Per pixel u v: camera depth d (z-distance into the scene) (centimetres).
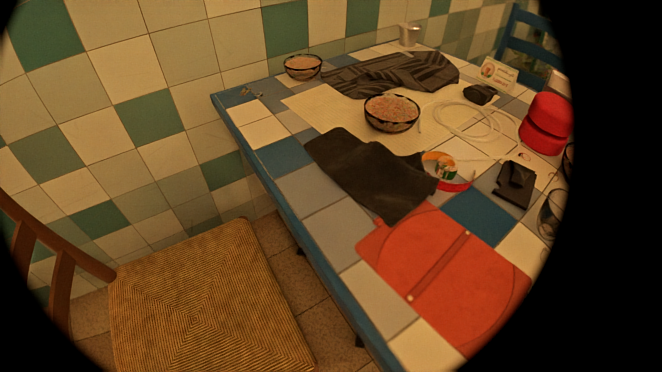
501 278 25.1
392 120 44.3
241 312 51.1
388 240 31.0
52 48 50.5
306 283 95.3
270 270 58.1
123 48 58.1
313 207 36.2
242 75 76.9
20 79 49.8
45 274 80.0
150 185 82.5
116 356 43.4
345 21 83.4
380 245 30.5
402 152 43.0
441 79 61.3
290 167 42.7
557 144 35.9
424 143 44.2
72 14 49.2
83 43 53.3
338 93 60.0
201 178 91.1
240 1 65.1
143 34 58.7
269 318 49.5
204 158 86.9
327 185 39.0
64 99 57.2
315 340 79.7
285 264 102.0
